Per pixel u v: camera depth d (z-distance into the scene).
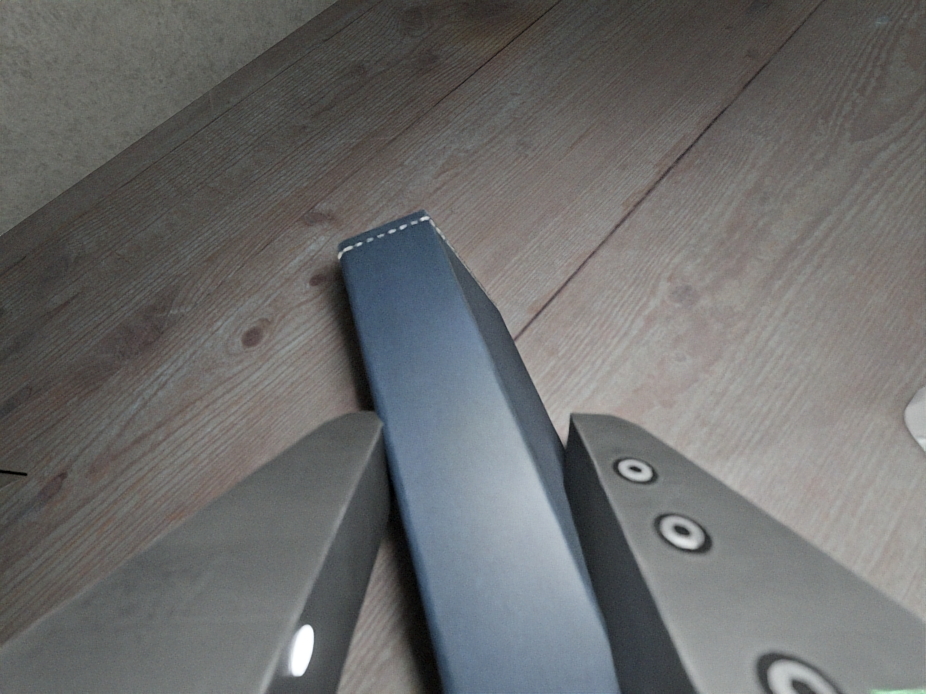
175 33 0.348
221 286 0.223
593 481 0.075
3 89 0.297
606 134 0.221
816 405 0.140
